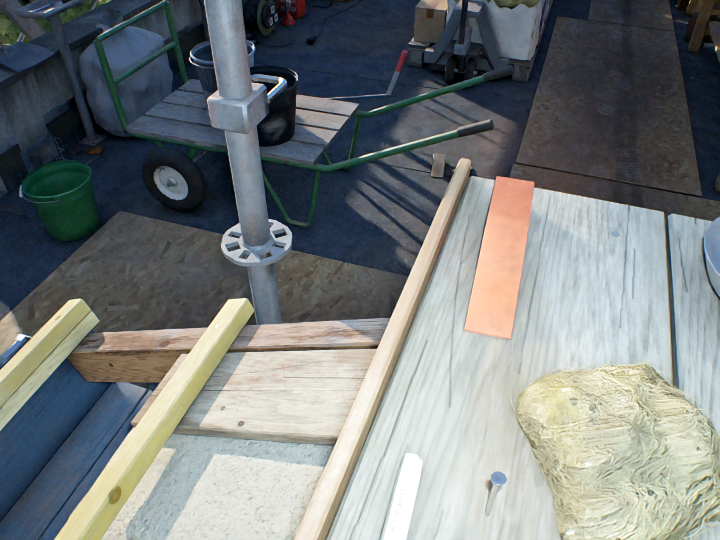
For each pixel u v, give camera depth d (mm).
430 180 2934
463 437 367
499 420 376
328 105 2760
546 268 485
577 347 421
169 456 772
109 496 676
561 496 329
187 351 924
